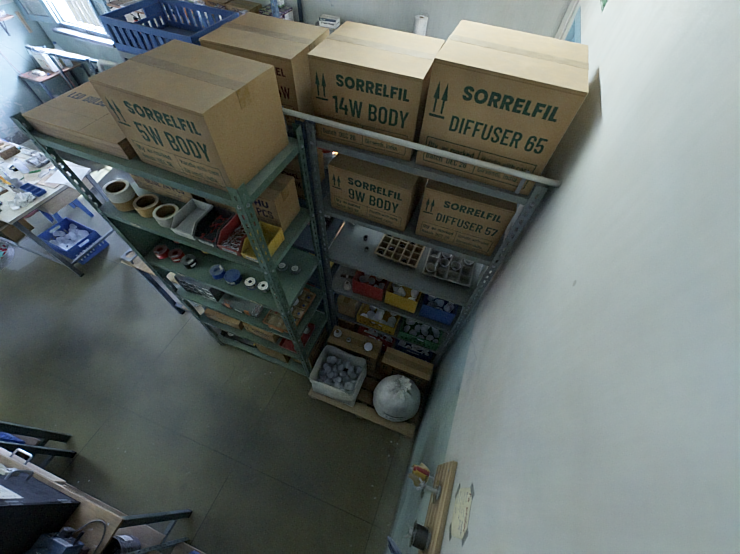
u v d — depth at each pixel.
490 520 0.678
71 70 4.245
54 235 3.038
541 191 1.037
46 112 1.083
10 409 2.324
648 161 0.547
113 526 1.380
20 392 2.393
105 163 1.078
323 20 2.586
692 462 0.301
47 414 2.319
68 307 2.809
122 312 2.813
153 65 0.911
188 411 2.387
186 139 0.882
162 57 0.943
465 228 1.313
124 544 1.680
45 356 2.555
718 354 0.311
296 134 1.137
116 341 2.660
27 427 1.956
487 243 1.338
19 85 3.867
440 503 1.035
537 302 0.837
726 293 0.325
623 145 0.659
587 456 0.446
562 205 0.902
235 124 0.899
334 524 2.058
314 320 2.355
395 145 1.124
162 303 2.887
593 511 0.401
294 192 1.379
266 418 2.392
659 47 0.650
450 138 1.029
